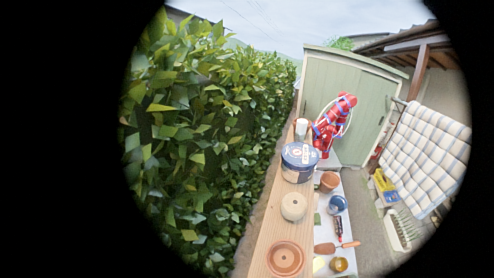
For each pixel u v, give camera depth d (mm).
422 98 1739
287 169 364
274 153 1008
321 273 287
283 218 264
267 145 791
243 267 257
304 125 478
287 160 351
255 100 500
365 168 2062
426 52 750
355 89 1354
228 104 258
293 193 281
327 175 839
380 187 1355
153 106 78
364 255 677
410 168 721
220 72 225
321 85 1392
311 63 1283
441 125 472
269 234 215
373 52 2322
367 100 1418
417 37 795
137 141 66
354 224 1058
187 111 187
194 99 203
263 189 694
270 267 121
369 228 974
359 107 1479
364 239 853
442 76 1176
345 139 1735
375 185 1431
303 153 391
